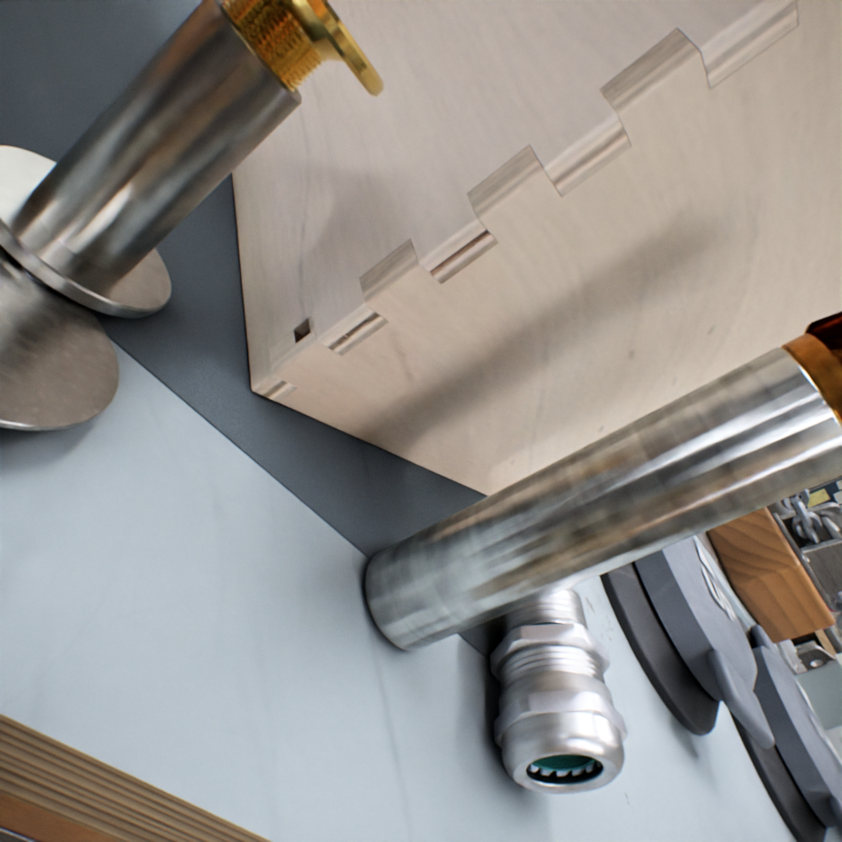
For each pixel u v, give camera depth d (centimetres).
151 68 7.3
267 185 13.0
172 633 7.2
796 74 7.9
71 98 10.7
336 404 11.7
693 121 8.1
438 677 11.2
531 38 9.3
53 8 11.7
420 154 10.0
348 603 10.1
